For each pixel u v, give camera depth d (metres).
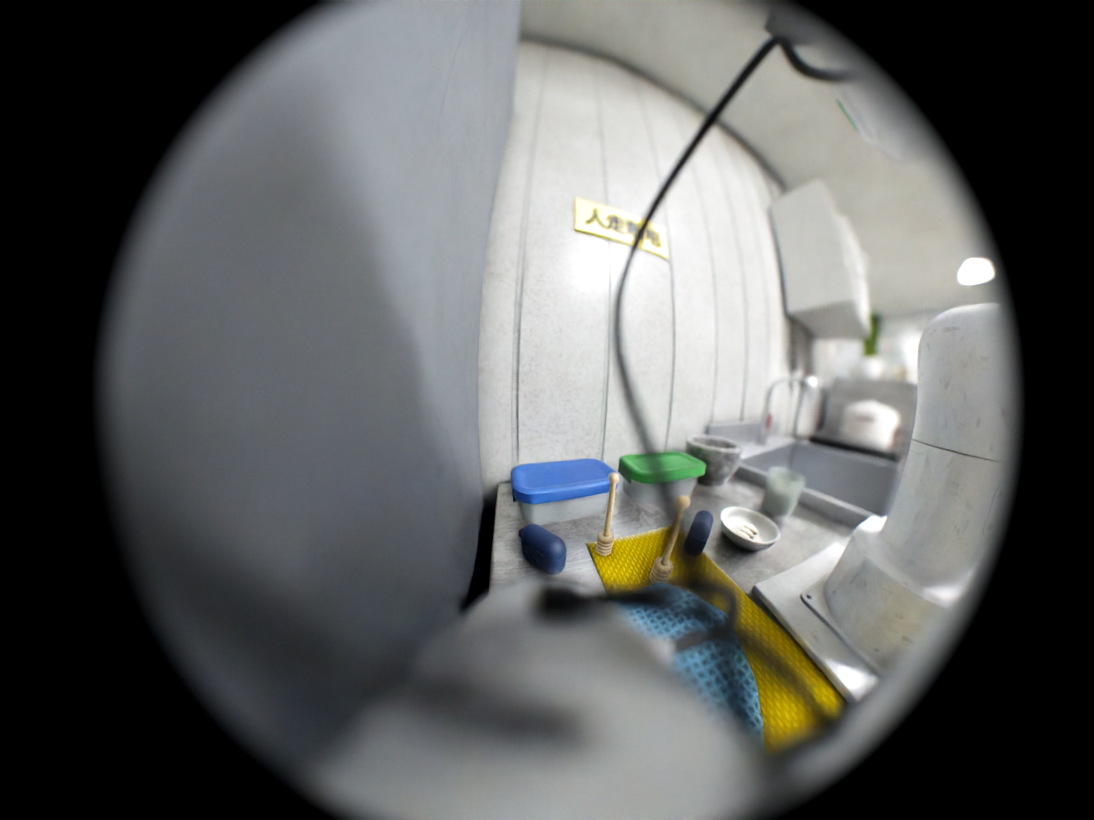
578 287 0.365
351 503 0.052
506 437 0.371
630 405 0.065
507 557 0.197
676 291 0.419
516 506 0.302
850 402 0.586
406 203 0.066
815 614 0.062
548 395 0.379
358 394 0.061
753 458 0.446
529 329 0.355
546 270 0.346
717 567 0.160
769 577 0.126
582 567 0.187
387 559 0.066
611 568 0.181
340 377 0.051
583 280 0.365
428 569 0.103
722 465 0.320
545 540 0.175
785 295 0.558
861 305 0.353
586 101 0.280
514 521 0.265
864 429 0.397
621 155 0.336
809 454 0.478
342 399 0.052
